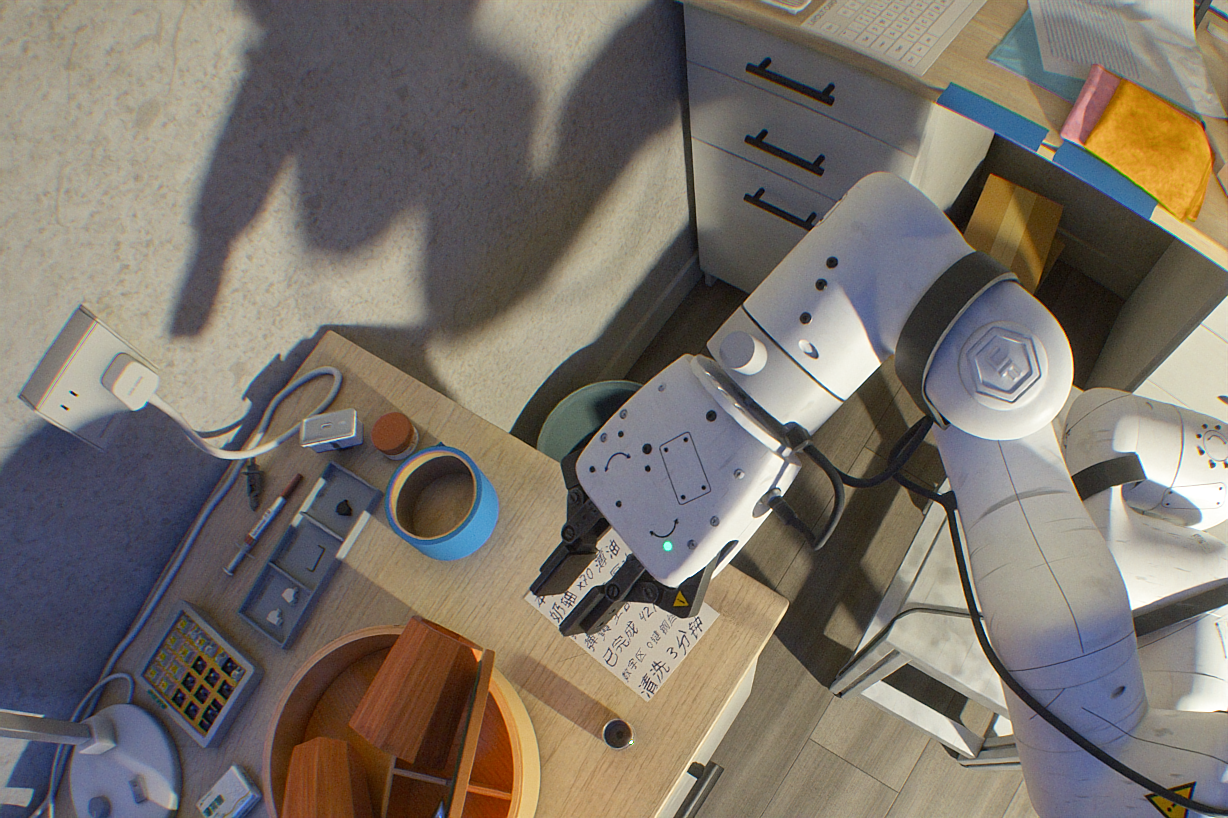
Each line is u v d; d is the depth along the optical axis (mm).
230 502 675
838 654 1396
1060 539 430
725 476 398
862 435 1476
